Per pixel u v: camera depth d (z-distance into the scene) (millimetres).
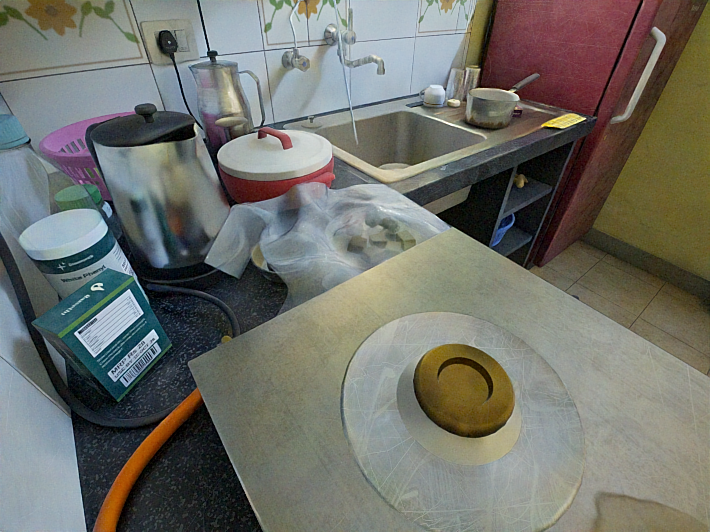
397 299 358
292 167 596
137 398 355
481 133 995
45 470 250
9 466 214
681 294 1640
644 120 1441
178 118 417
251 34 889
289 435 249
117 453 312
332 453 240
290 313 342
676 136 1470
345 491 221
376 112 1147
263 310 454
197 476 299
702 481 224
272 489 222
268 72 967
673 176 1533
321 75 1071
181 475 299
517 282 379
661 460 235
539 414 262
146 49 772
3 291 318
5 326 293
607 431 251
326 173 640
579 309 348
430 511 212
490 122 1028
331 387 279
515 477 227
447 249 426
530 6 1219
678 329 1469
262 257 530
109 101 779
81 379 371
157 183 396
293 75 1016
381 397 272
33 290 391
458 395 253
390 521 209
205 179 439
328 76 1087
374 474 228
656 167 1572
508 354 305
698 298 1619
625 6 1013
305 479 227
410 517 208
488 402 240
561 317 340
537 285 376
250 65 928
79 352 298
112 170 385
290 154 623
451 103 1216
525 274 390
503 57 1370
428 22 1213
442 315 339
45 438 271
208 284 485
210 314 447
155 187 398
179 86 851
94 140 374
